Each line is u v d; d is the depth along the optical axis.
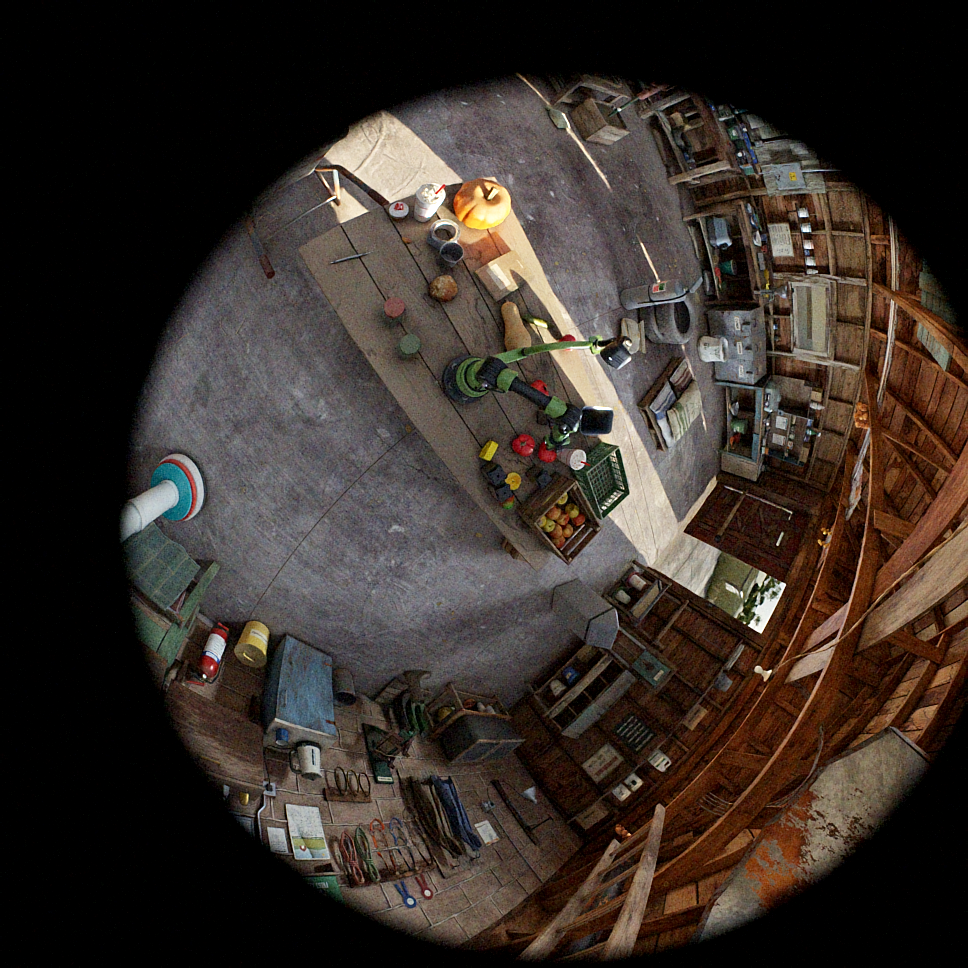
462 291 0.686
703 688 2.719
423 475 1.581
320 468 1.129
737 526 4.104
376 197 0.392
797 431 3.290
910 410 1.151
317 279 0.378
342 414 1.112
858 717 1.259
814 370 2.460
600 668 3.094
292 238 0.427
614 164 1.098
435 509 1.722
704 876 0.632
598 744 2.725
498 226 0.612
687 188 1.569
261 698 0.787
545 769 2.667
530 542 1.357
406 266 0.531
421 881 0.508
